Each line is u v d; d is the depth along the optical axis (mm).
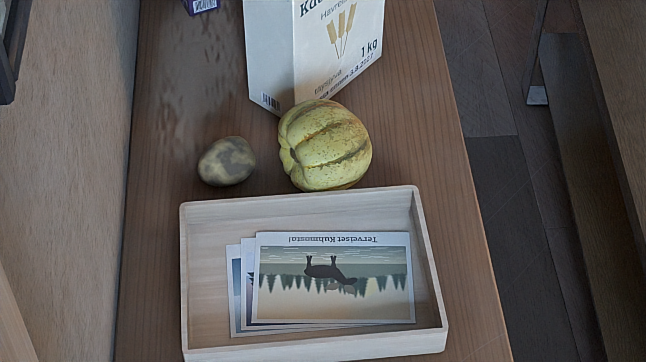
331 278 956
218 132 1090
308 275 958
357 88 1136
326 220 1004
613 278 1750
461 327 928
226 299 942
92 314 819
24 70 630
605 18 1772
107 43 967
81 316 773
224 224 999
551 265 1970
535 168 2137
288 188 1038
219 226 999
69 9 786
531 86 2291
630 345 1662
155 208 1020
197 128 1093
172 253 983
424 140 1083
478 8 2485
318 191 997
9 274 570
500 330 926
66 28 770
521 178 2119
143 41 1188
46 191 674
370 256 973
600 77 1673
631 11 1785
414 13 1222
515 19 2457
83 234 798
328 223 1002
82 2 844
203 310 934
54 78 718
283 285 951
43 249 657
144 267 972
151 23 1209
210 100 1122
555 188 2101
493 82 2311
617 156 1576
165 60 1165
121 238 995
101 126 909
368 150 999
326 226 999
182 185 1041
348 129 982
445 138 1085
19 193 602
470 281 962
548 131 2209
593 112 2017
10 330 505
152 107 1115
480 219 1013
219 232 994
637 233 1481
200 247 982
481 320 933
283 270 962
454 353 910
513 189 2099
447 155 1069
